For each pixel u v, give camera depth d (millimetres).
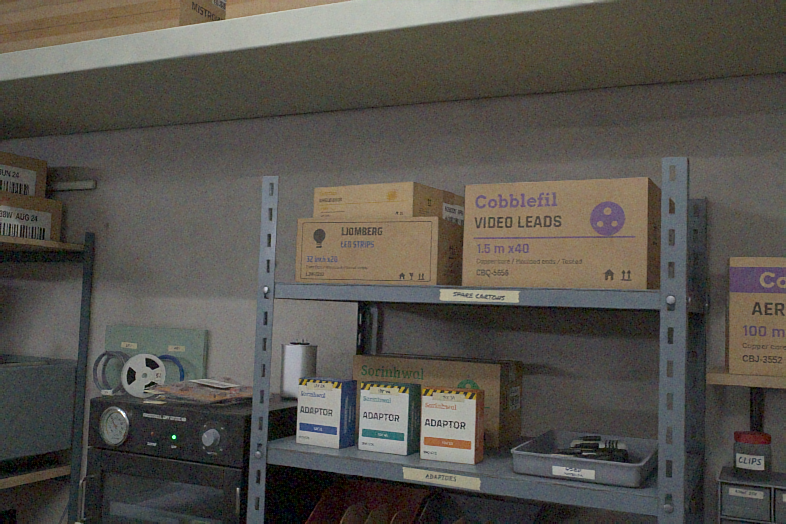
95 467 1751
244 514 1597
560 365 1789
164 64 1732
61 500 2395
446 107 1956
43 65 1853
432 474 1392
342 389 1547
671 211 1560
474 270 1455
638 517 1694
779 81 1642
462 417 1443
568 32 1449
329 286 1508
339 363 2028
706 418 1652
